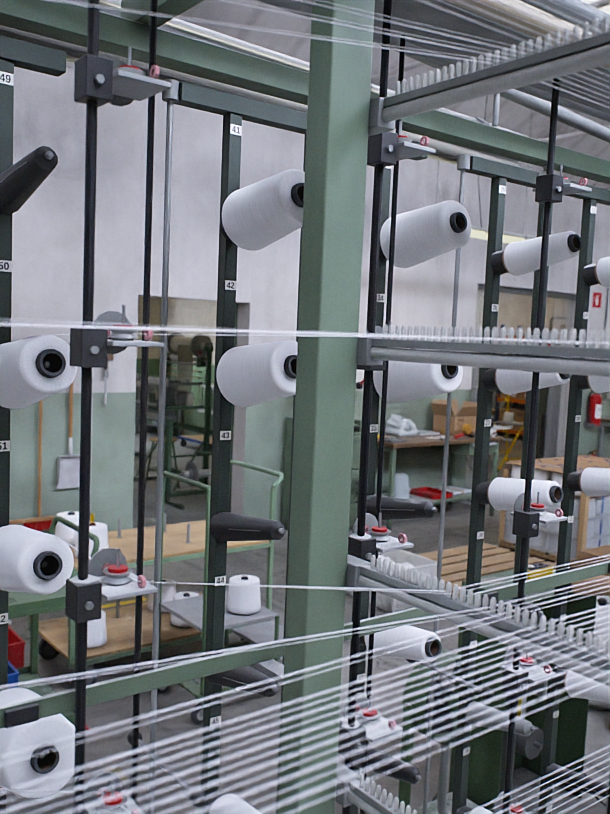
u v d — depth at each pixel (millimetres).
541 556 6653
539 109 2207
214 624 1473
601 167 2033
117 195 6427
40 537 1069
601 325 10660
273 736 3696
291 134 7379
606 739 3805
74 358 828
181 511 8196
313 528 918
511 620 784
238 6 6036
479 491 1873
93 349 817
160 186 6644
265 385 1281
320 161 886
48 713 867
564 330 728
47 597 3299
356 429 7614
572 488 2094
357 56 890
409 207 8359
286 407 7650
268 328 7436
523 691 1329
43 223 6094
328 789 973
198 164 6835
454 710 3021
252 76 1394
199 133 6812
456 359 822
